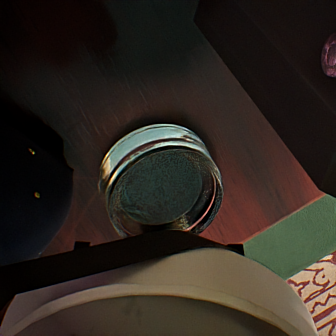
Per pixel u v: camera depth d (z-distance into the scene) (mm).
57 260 172
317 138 168
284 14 184
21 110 267
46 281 160
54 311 145
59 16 256
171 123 291
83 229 299
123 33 267
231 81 291
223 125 299
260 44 192
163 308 141
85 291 148
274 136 310
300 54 177
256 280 189
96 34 264
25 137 265
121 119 283
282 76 182
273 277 197
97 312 140
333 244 611
